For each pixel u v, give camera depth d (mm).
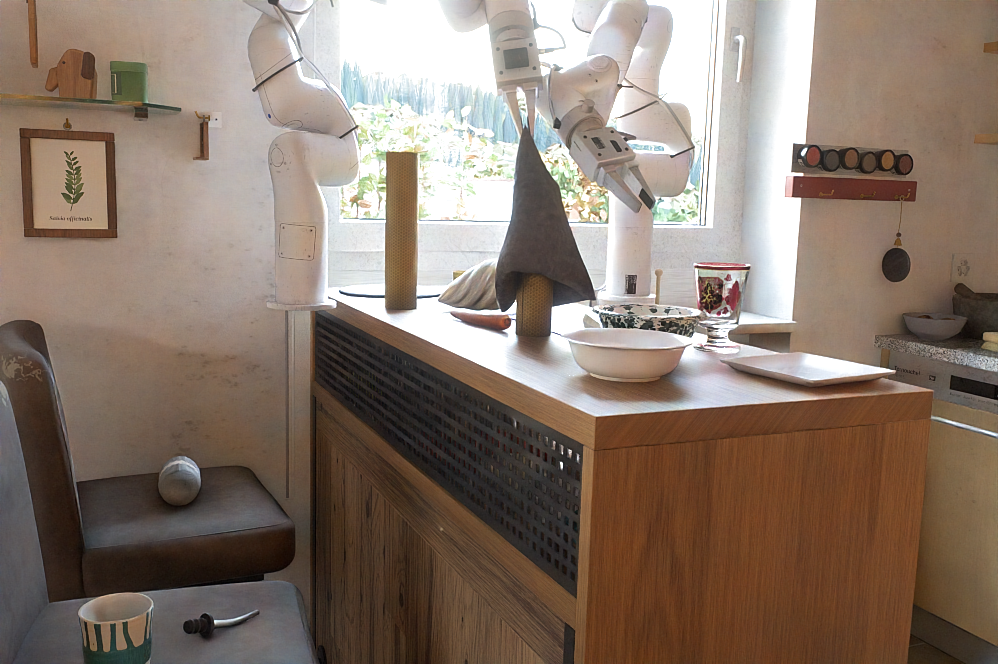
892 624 1149
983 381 2518
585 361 1111
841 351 2775
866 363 2822
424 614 1445
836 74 2618
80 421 1957
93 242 1917
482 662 1235
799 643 1091
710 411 990
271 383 2106
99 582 1554
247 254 2044
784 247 2699
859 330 2791
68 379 1936
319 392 2030
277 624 1279
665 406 987
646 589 990
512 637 1144
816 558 1082
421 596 1455
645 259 1989
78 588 1543
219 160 1993
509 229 1404
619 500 960
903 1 2677
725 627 1042
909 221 2808
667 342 1183
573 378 1125
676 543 997
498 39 1527
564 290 1488
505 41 1518
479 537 1222
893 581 1139
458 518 1289
